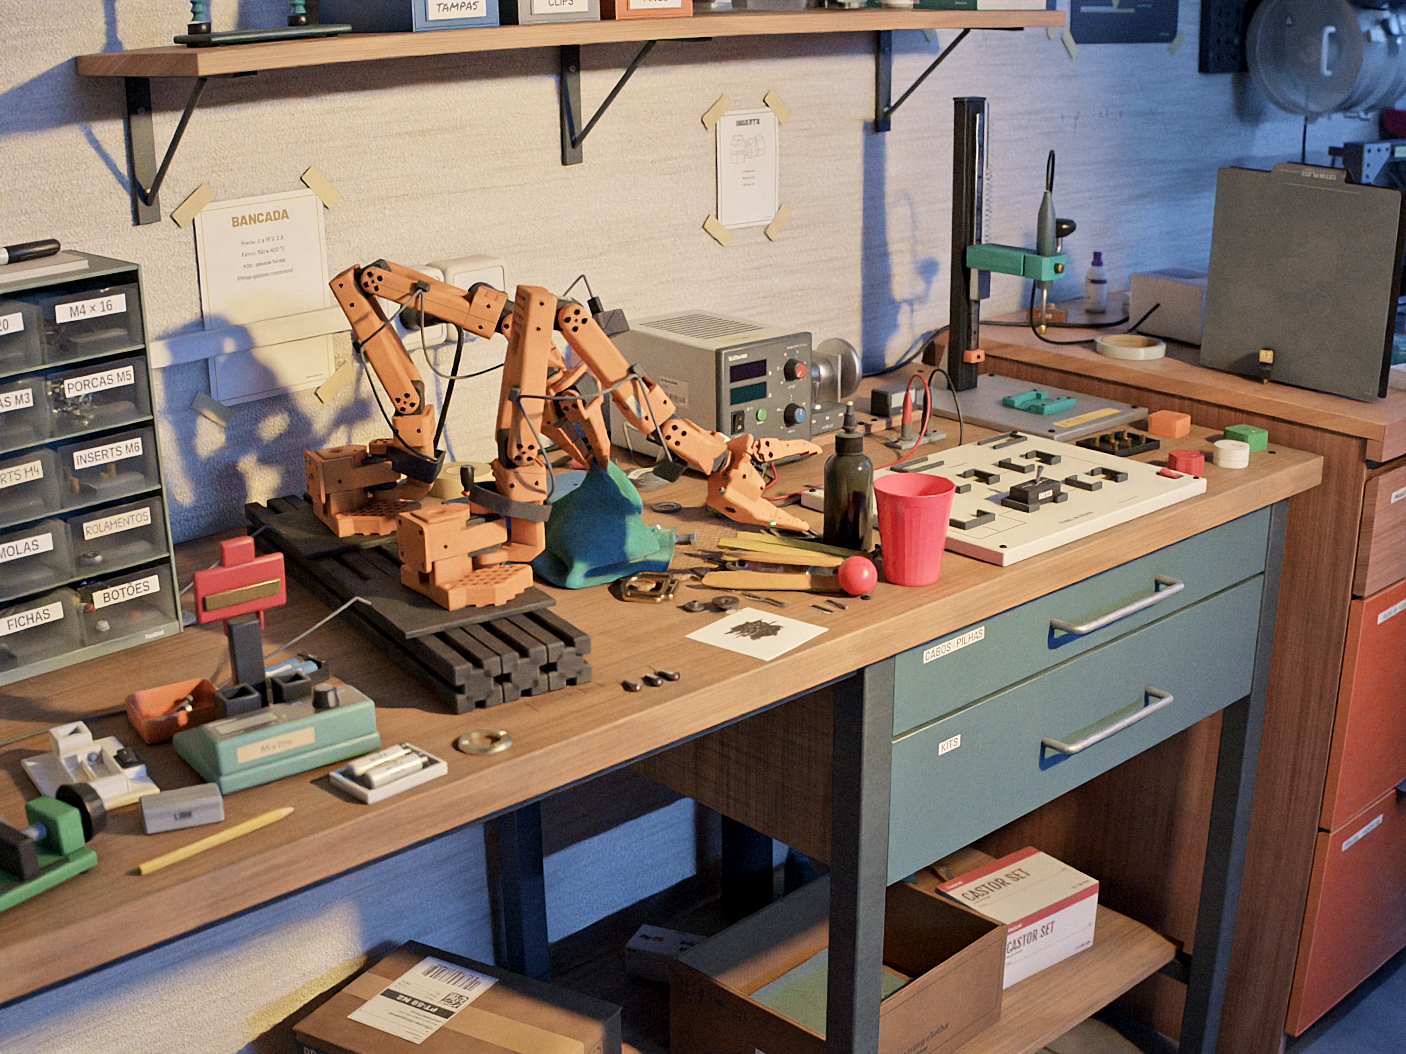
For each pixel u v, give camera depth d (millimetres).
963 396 2199
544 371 1401
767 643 1464
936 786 1687
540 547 1465
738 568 1609
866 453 2000
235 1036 1987
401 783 1220
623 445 2013
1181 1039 2323
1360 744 2132
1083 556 1690
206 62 1356
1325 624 2070
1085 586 1766
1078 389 2259
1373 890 2311
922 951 2218
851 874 1650
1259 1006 2303
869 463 1645
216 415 1742
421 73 1785
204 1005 1945
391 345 1579
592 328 1396
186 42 1482
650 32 1649
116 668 1444
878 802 1628
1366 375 2005
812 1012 2078
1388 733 2187
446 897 2148
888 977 2144
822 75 2171
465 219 1879
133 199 1614
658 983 2258
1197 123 2765
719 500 1497
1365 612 2031
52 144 1541
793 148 2175
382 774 1216
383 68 1753
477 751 1274
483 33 1524
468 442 1972
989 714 1713
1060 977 2244
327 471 1596
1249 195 2067
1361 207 1956
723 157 2096
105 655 1472
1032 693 1755
